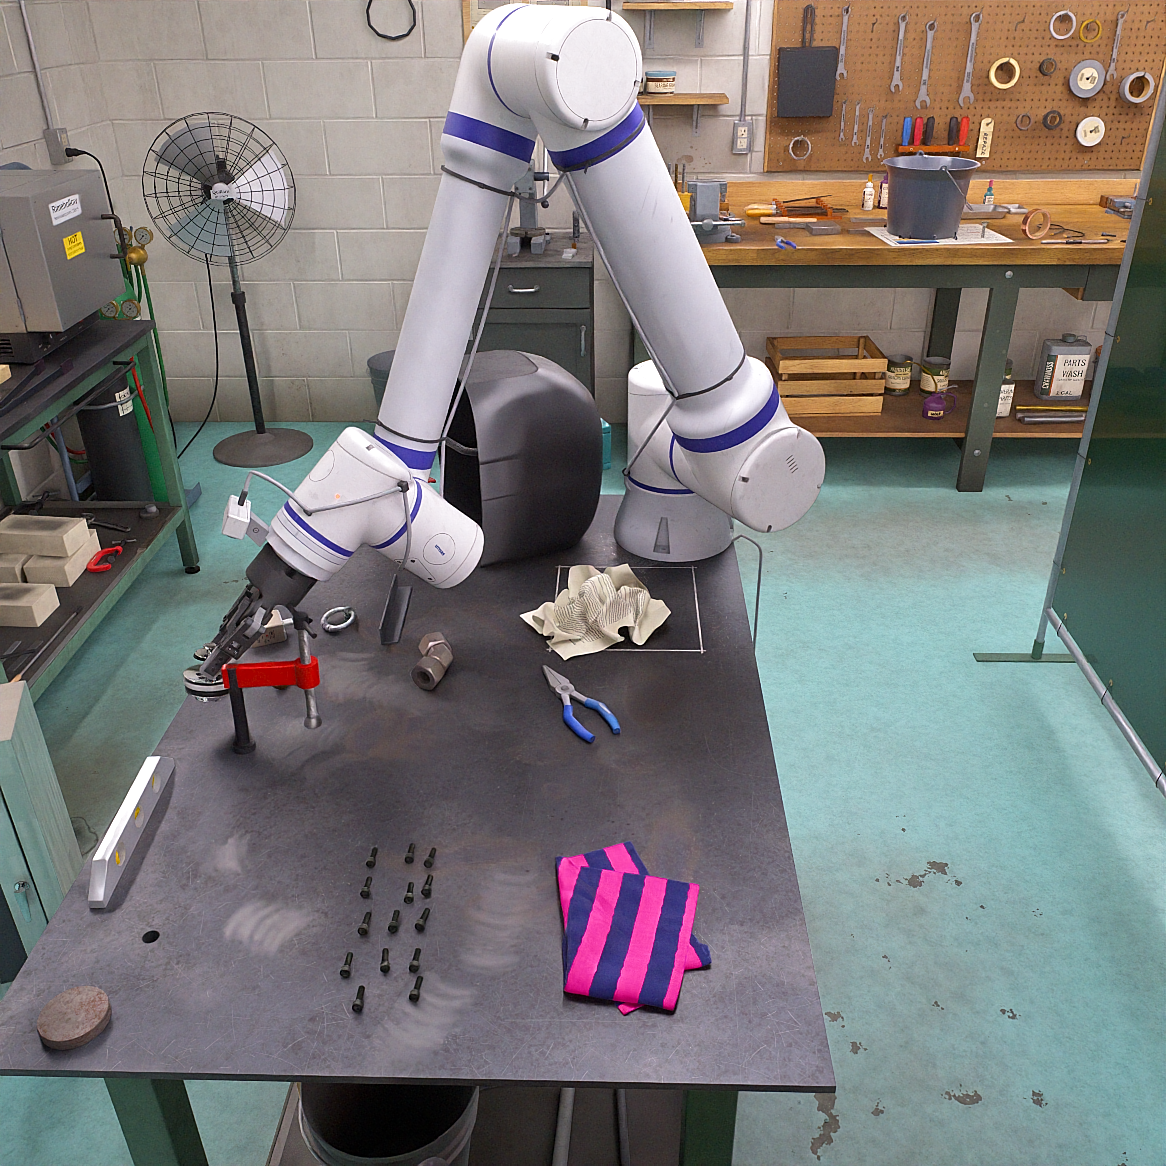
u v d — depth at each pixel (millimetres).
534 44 1138
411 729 1363
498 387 1612
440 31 3941
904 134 4006
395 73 4014
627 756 1312
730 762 1300
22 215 2603
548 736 1348
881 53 3909
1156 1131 1800
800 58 3854
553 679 1439
